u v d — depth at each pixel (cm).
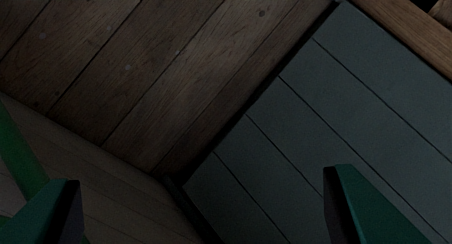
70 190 15.8
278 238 178.6
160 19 184.2
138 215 173.8
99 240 148.1
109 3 177.0
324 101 185.3
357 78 201.5
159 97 193.9
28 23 171.2
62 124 186.1
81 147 183.5
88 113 187.7
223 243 191.8
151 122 196.3
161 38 186.6
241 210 186.6
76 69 181.1
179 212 196.1
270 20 197.1
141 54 186.3
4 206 132.0
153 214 181.2
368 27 186.2
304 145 183.8
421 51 185.3
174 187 202.5
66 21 174.7
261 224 182.3
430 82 172.6
